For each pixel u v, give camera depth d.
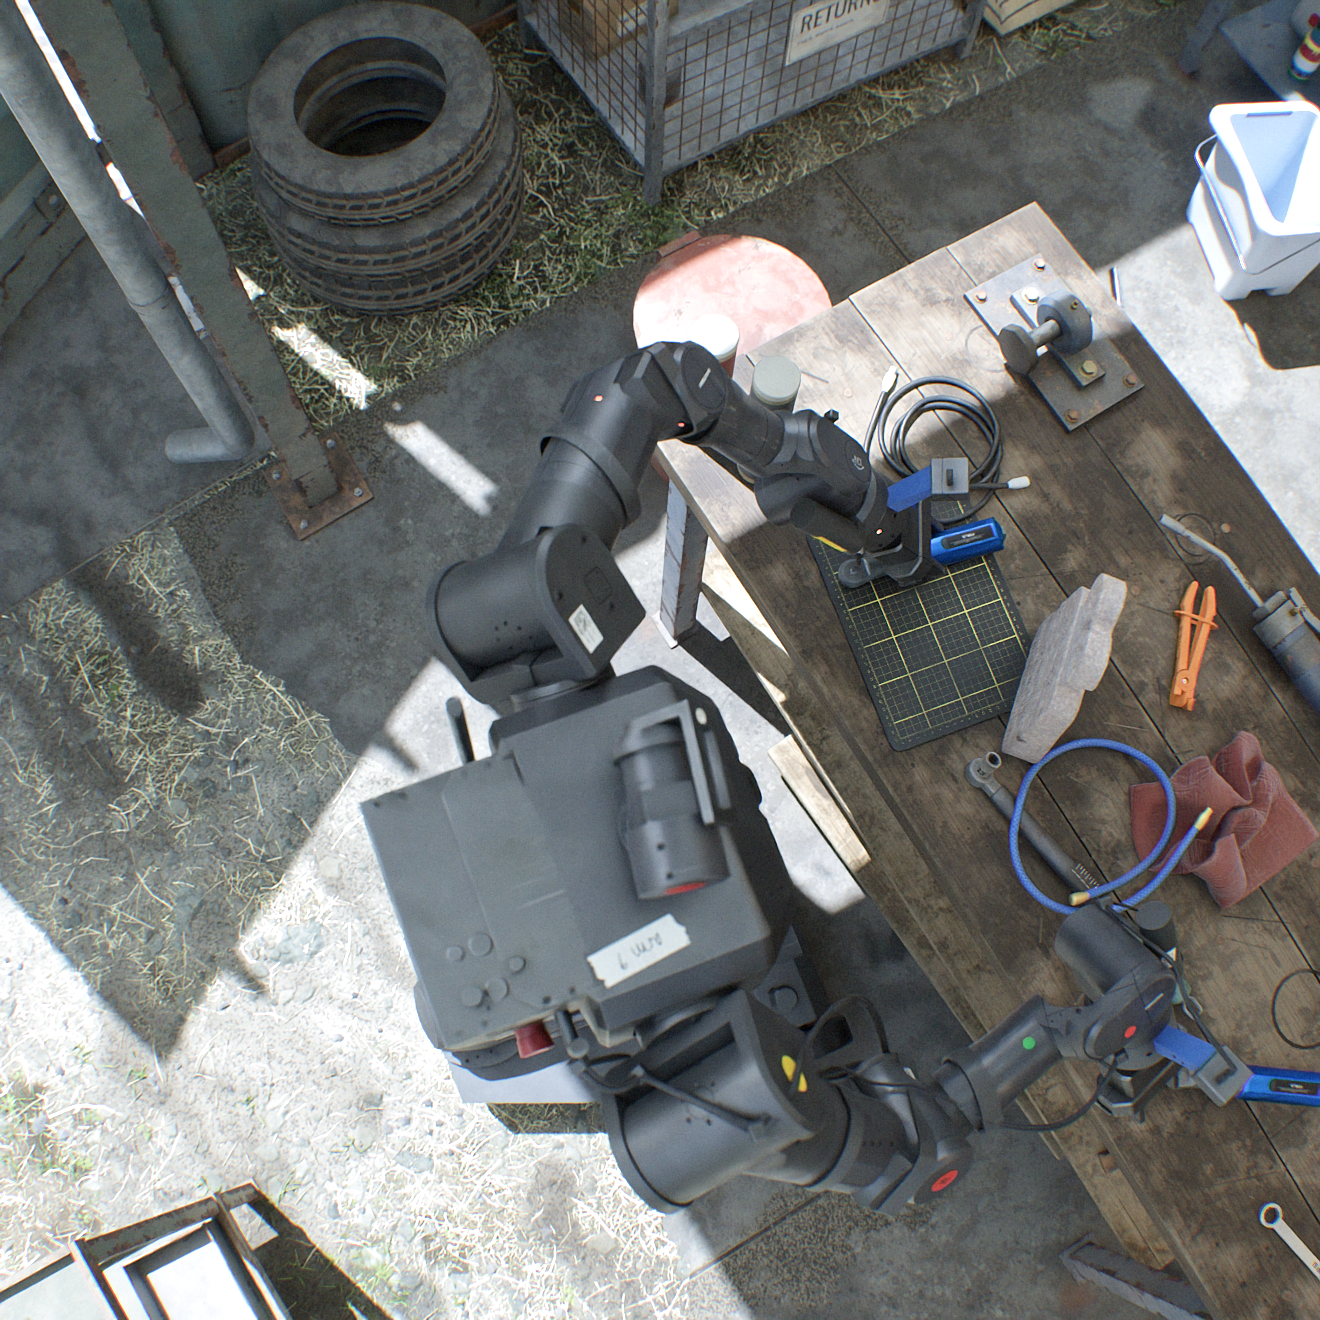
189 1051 2.306
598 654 1.058
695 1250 2.223
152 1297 1.978
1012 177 2.826
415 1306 2.192
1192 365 2.705
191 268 1.746
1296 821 1.570
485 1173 2.259
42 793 2.429
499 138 2.487
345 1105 2.287
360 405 2.653
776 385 1.454
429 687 2.492
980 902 1.543
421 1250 2.220
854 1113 1.055
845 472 1.385
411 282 2.583
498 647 1.093
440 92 2.675
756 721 2.483
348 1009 2.334
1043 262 1.759
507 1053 2.131
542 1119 2.282
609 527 1.121
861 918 2.386
